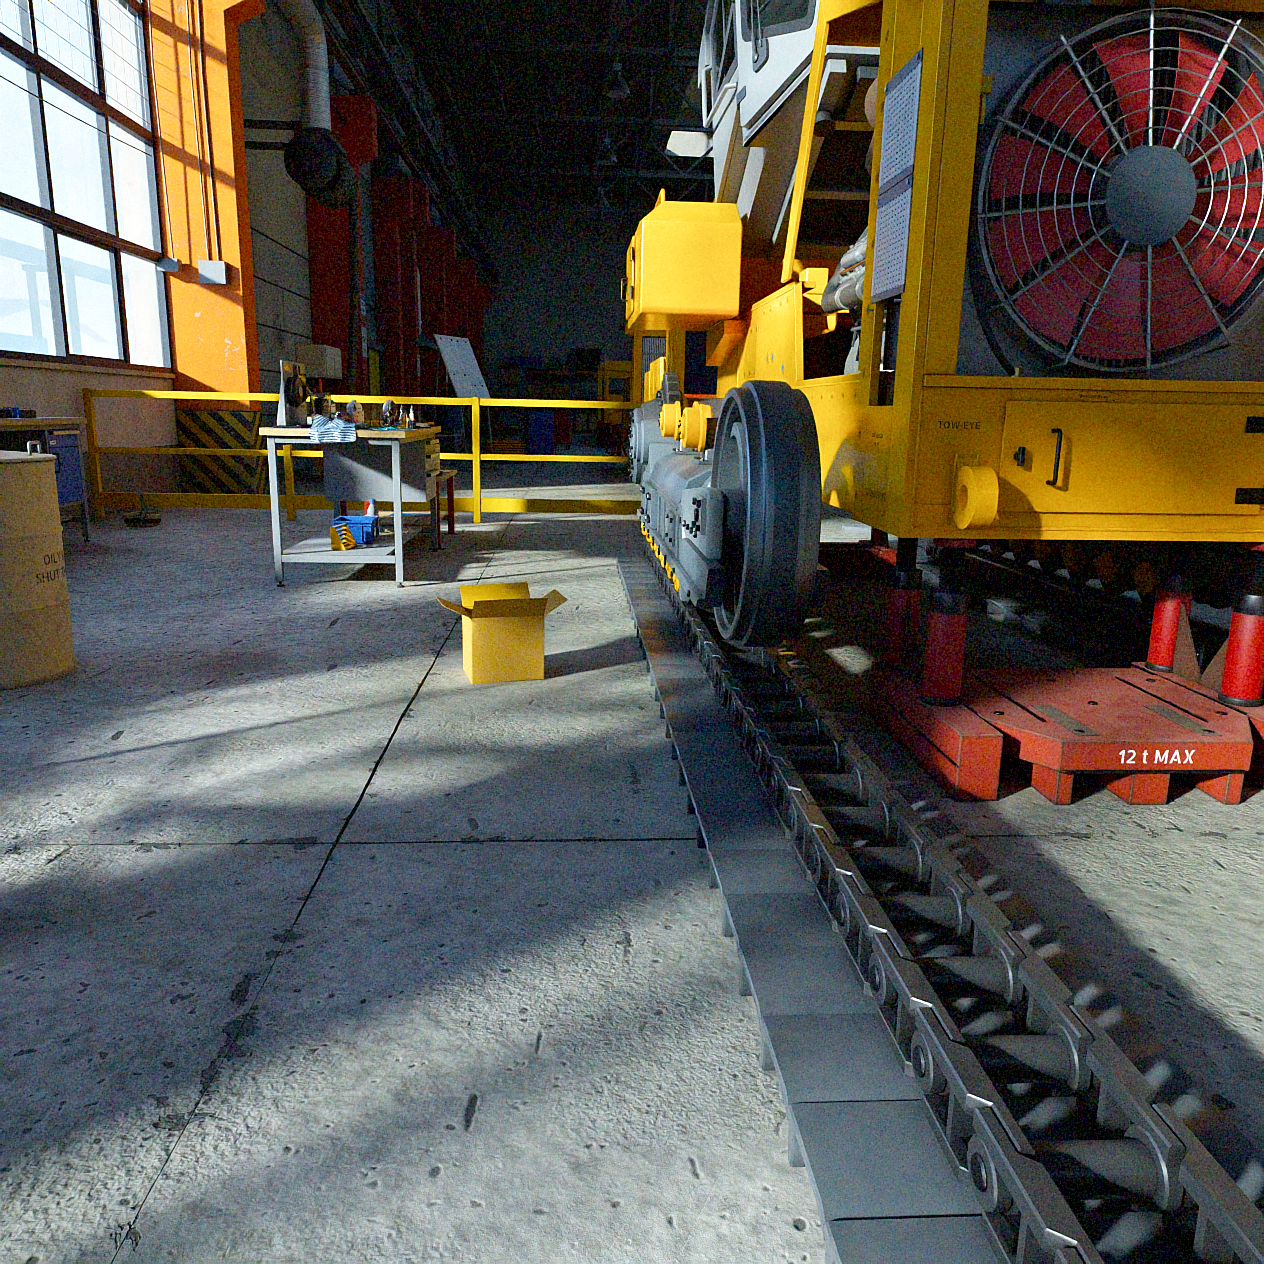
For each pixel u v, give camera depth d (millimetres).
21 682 3555
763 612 2922
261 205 13491
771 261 5650
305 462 15775
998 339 2870
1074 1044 1348
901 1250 1139
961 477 2691
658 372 10851
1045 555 4864
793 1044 1504
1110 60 2609
